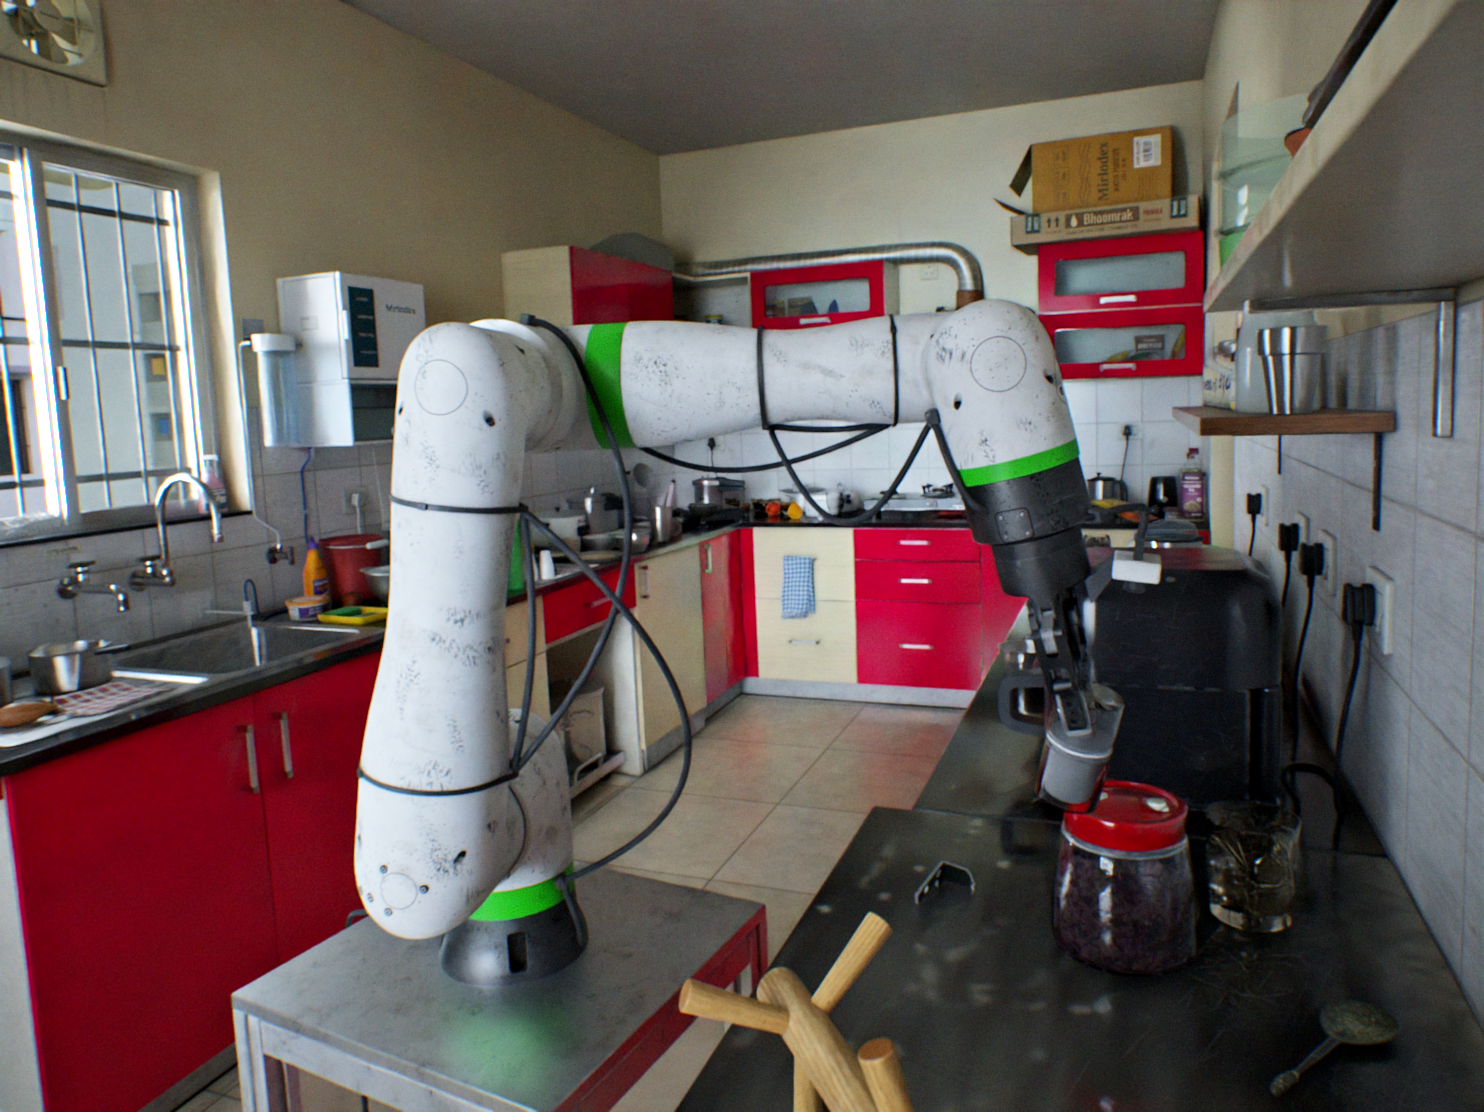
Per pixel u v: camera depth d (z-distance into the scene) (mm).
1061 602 824
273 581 2971
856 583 4604
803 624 4721
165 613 2638
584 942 1063
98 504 2573
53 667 2079
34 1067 1750
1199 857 1141
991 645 4411
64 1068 1773
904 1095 553
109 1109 1851
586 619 3463
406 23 3423
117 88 2515
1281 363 1147
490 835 847
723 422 956
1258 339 1171
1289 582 1891
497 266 4021
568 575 3378
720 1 3355
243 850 2131
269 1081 999
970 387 788
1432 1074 766
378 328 3037
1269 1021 839
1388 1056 789
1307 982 891
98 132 2469
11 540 2302
